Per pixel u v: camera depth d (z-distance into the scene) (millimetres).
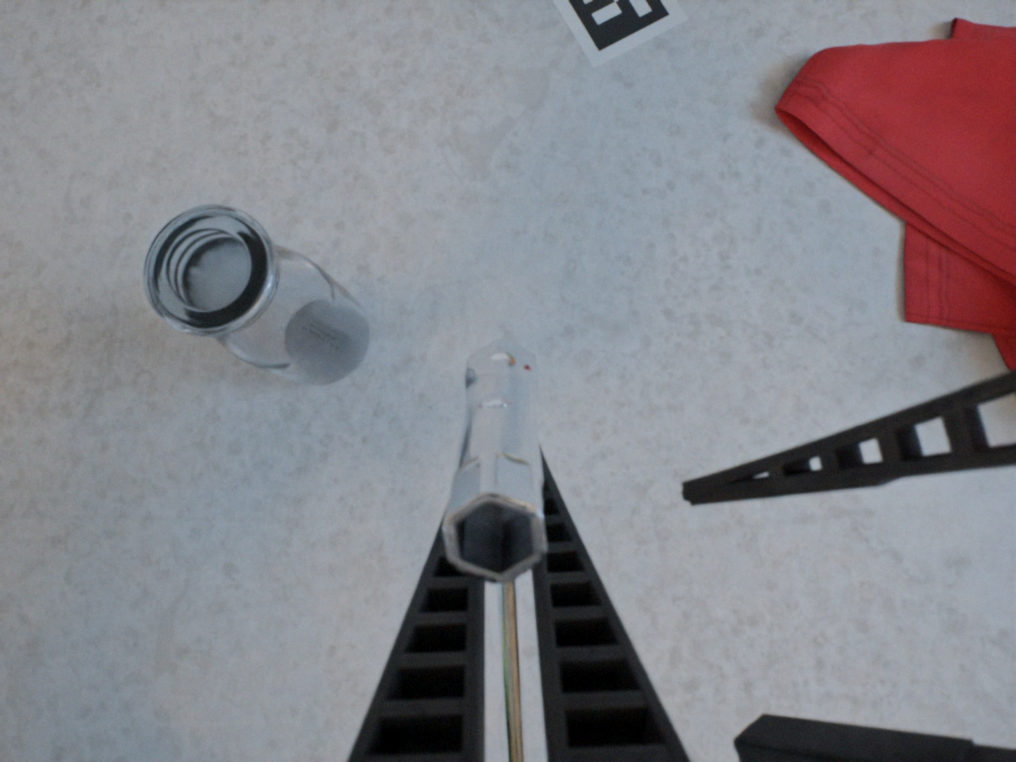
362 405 294
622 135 304
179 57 328
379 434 292
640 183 300
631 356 288
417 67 317
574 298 294
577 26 314
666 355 287
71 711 284
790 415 279
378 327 299
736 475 115
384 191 309
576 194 301
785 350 284
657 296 291
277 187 313
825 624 266
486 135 309
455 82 314
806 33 304
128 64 330
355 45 321
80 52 333
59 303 313
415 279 301
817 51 303
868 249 287
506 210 303
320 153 314
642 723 103
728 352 285
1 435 305
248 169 316
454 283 299
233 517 291
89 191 321
